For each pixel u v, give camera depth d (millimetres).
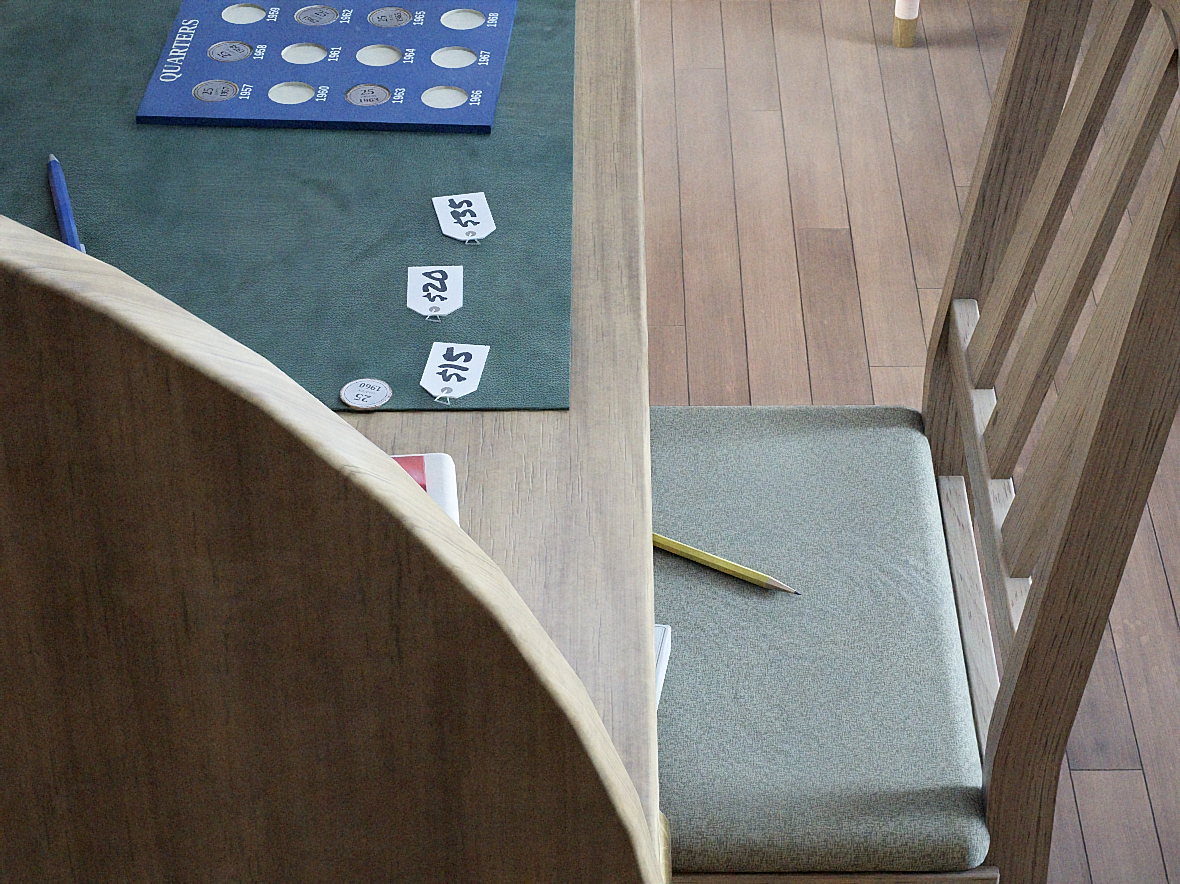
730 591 1712
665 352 2754
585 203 1496
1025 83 1702
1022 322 2790
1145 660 2376
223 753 922
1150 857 2187
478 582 886
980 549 2499
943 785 1572
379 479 866
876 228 2935
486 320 1403
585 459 1312
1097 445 1411
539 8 1672
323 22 1650
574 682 923
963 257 1772
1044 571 1470
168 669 902
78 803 934
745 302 2824
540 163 1526
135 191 1507
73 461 856
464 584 883
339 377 1364
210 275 1439
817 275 2863
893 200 2980
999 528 1598
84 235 1471
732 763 1588
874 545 1747
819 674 1649
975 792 1571
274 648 897
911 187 3001
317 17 1655
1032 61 1694
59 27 1659
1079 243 1566
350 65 1607
